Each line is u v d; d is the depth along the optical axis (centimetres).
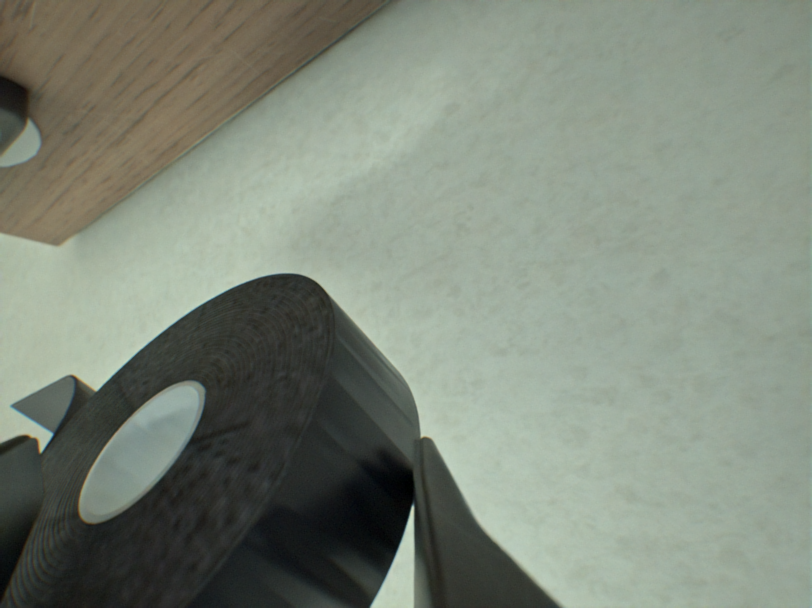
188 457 9.0
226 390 9.8
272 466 7.6
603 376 14.6
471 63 19.4
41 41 21.5
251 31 21.8
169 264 30.3
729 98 13.9
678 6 15.2
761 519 12.0
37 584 8.9
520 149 17.5
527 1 18.4
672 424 13.4
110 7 20.3
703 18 14.7
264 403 8.8
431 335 18.4
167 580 7.2
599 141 15.9
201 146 30.5
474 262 17.8
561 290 15.8
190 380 10.9
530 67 17.8
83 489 10.3
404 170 20.5
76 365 35.6
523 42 18.2
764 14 13.8
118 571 7.9
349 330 9.7
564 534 14.5
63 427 13.3
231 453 8.4
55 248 41.7
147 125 26.7
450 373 17.7
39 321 41.0
